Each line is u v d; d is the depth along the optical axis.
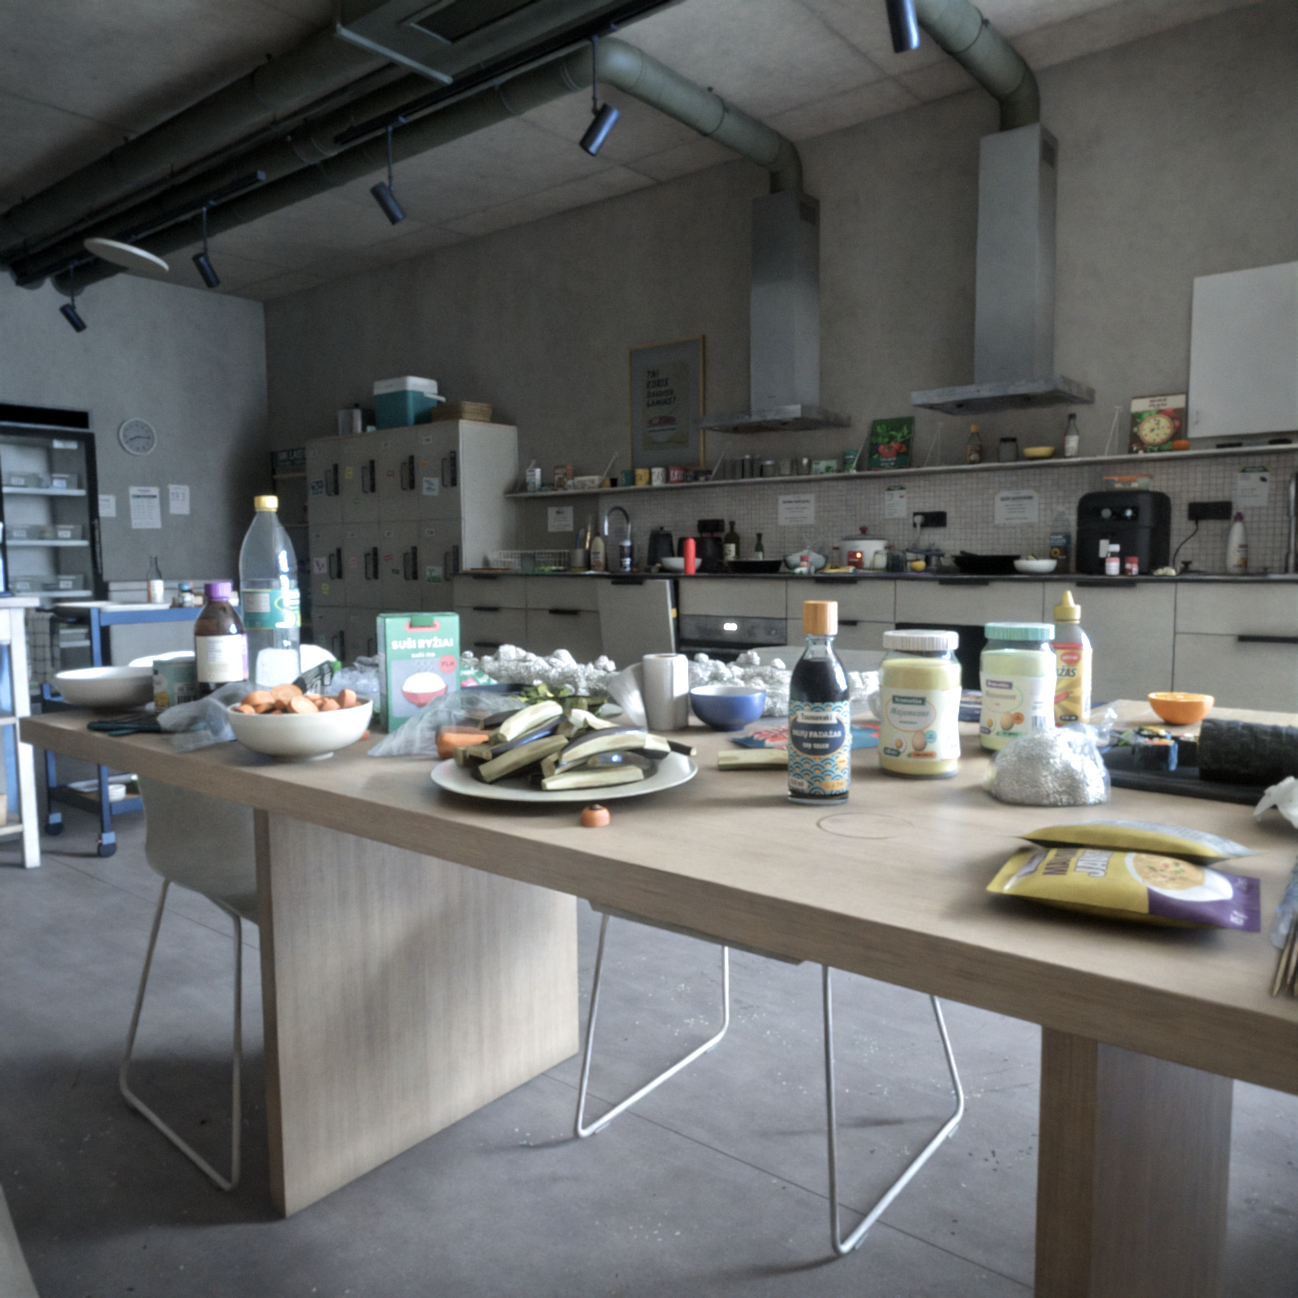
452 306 6.627
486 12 3.346
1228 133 3.843
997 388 3.987
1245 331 3.842
